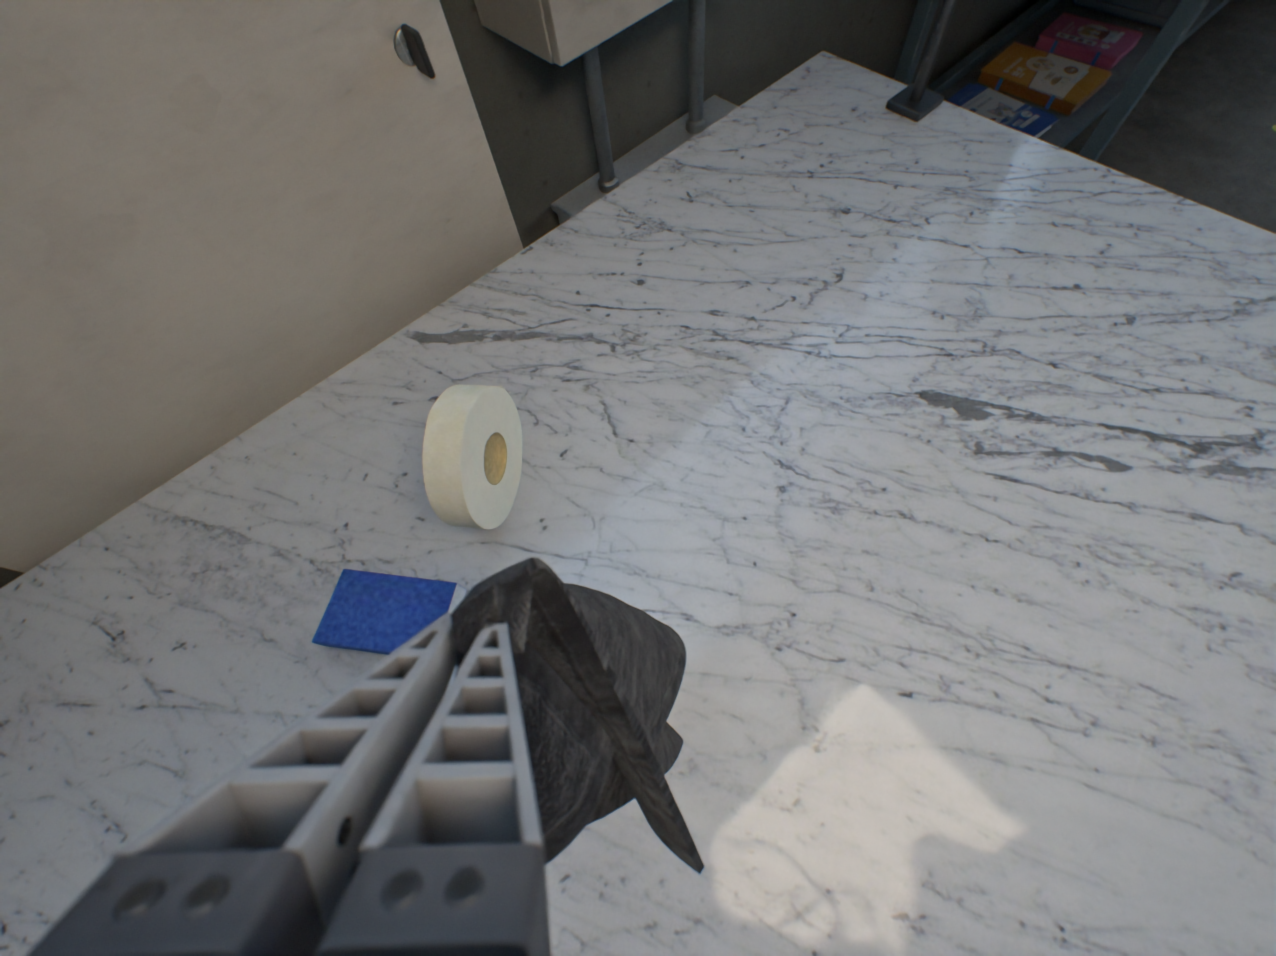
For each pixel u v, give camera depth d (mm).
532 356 672
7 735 525
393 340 708
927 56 751
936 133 782
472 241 779
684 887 419
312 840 75
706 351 649
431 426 458
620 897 420
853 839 422
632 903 418
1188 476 523
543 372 659
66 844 477
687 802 444
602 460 596
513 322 701
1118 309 616
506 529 570
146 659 546
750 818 435
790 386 615
